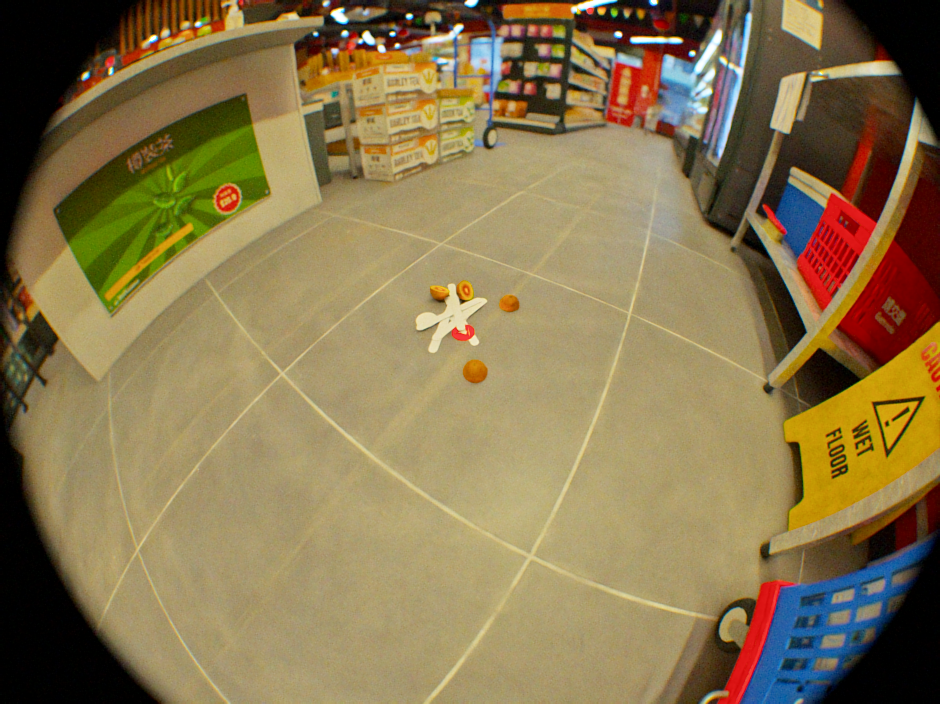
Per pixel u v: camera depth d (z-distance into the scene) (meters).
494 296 0.731
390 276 0.782
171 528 0.262
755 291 0.849
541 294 0.742
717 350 0.629
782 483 0.369
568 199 1.239
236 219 0.869
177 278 0.709
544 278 0.793
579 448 0.468
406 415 0.503
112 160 0.253
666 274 0.852
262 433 0.447
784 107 0.415
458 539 0.365
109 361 0.465
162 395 0.458
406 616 0.277
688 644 0.210
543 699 0.186
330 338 0.621
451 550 0.353
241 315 0.670
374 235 0.953
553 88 2.416
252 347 0.592
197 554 0.252
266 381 0.529
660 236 1.055
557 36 1.933
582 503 0.403
